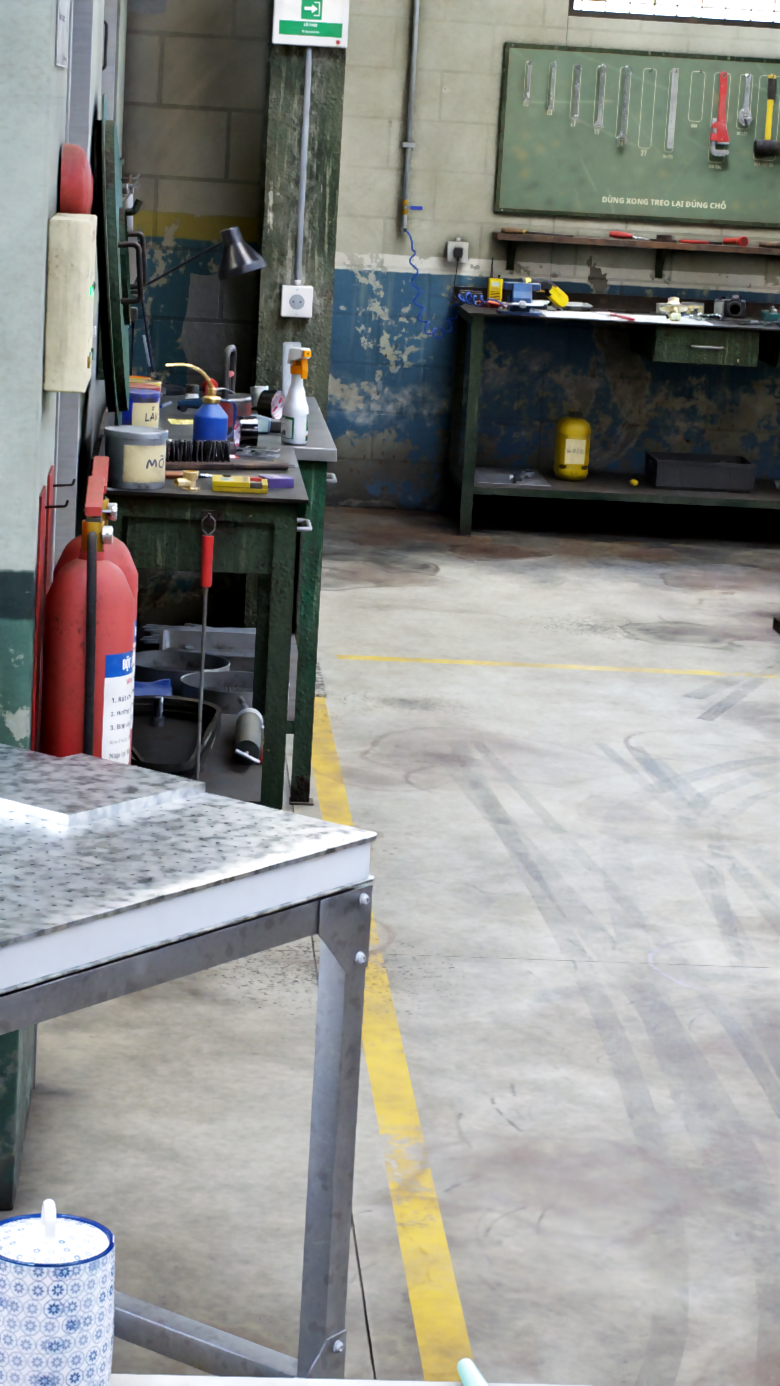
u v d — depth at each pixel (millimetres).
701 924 5889
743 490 11433
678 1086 4879
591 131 11590
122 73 7737
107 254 5434
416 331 11723
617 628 9333
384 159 11572
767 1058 5055
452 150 11583
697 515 11960
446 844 6419
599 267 11720
